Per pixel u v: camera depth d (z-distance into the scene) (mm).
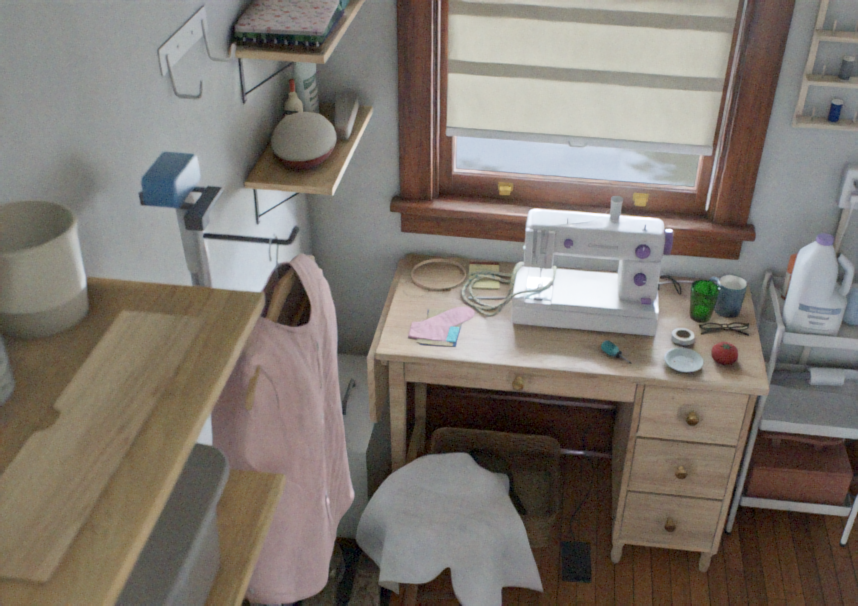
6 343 1266
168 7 1876
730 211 2873
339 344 3350
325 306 2030
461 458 2746
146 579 1167
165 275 1978
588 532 3195
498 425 3454
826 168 2782
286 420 1737
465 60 2732
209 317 1324
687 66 2671
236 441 1682
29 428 1140
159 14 1838
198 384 1211
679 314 2839
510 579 2688
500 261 3042
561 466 3436
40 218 1309
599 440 3442
